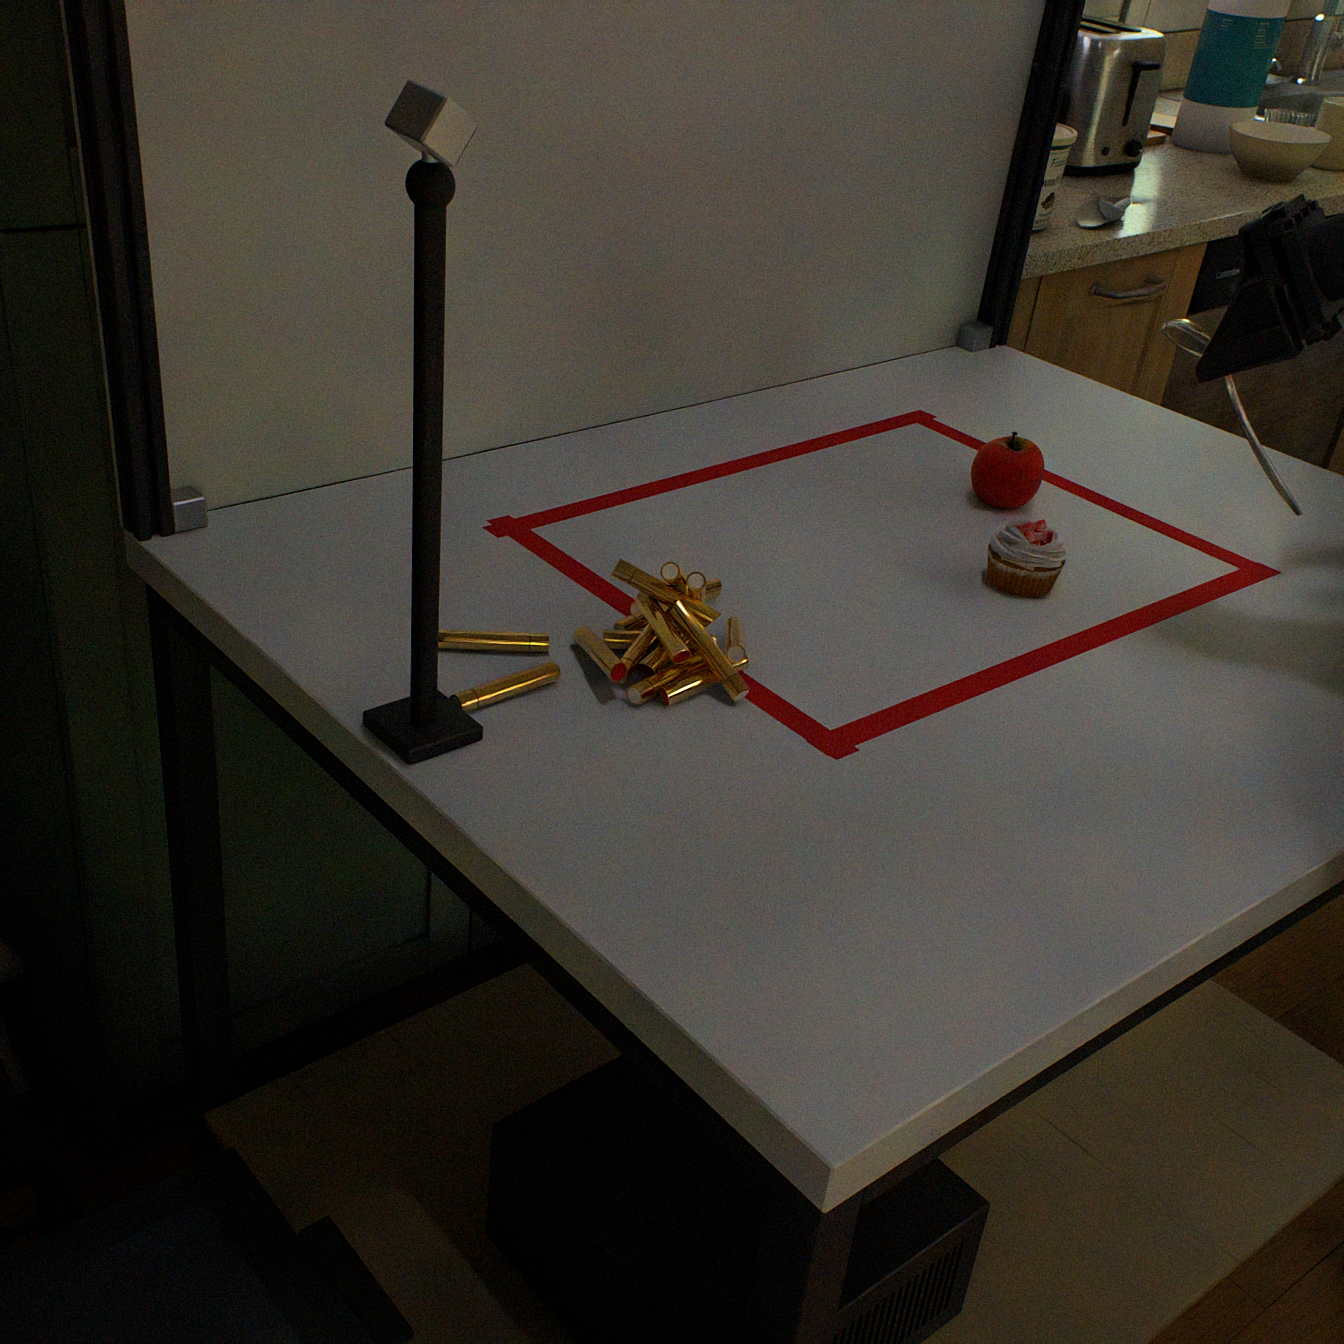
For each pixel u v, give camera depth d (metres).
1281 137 2.599
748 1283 1.316
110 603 1.482
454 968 2.156
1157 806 1.092
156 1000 1.755
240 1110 1.613
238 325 1.283
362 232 1.317
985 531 1.454
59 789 1.588
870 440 1.620
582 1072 1.698
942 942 0.945
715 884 0.971
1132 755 1.145
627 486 1.468
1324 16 3.218
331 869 1.832
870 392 1.740
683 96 1.468
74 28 1.099
